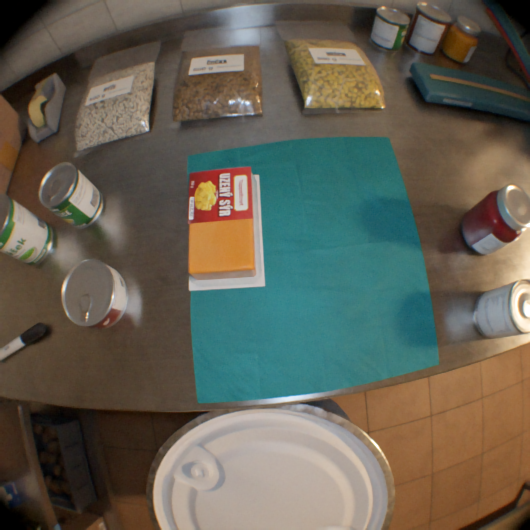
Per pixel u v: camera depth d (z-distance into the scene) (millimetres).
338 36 492
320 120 432
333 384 345
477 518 977
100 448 1033
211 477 460
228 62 407
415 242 383
